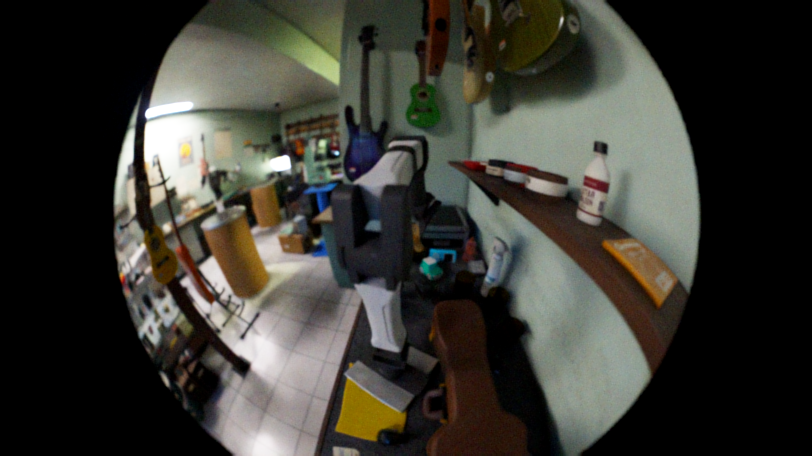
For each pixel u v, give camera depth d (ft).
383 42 2.693
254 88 6.328
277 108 11.784
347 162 3.401
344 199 0.641
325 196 7.034
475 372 0.916
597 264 0.329
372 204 0.741
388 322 0.851
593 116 0.586
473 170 1.962
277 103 8.256
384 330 0.885
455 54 2.731
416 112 3.038
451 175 3.809
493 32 0.896
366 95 2.849
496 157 2.312
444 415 0.728
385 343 0.954
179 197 4.527
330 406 0.815
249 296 4.434
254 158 11.403
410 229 0.735
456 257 2.884
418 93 2.898
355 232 0.687
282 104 11.165
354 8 2.201
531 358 1.088
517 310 1.586
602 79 0.373
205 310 3.117
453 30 2.454
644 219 0.314
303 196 7.809
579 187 0.855
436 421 0.748
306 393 2.204
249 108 9.098
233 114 7.892
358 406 0.864
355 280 0.747
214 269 5.307
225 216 3.913
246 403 1.236
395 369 1.047
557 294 1.015
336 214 0.665
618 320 0.367
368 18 2.378
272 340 3.270
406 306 1.972
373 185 0.676
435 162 3.726
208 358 1.655
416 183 1.373
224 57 2.252
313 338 3.673
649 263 0.182
